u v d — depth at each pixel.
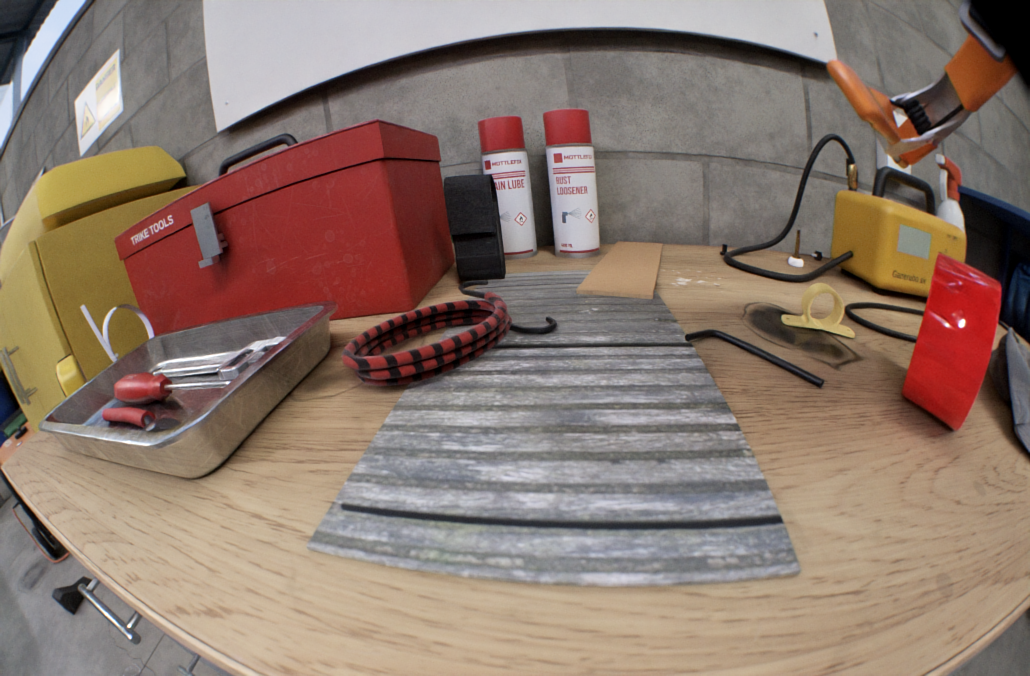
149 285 0.403
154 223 0.350
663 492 0.137
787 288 0.324
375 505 0.154
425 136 0.401
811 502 0.115
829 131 0.339
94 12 0.315
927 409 0.120
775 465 0.137
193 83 0.492
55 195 0.321
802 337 0.227
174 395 0.288
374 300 0.372
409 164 0.358
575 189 0.437
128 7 0.340
